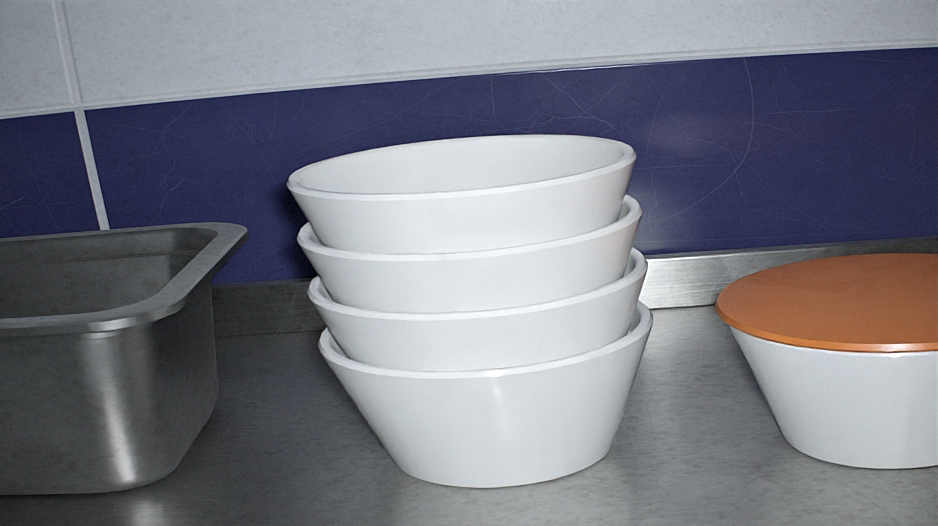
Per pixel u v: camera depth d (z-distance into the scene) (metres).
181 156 0.698
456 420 0.473
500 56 0.672
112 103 0.689
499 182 0.543
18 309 0.612
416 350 0.464
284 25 0.670
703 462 0.502
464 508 0.480
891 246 0.685
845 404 0.462
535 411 0.472
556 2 0.660
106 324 0.457
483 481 0.493
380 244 0.455
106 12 0.671
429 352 0.463
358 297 0.471
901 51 0.660
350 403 0.602
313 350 0.686
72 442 0.497
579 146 0.524
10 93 0.689
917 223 0.693
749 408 0.552
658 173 0.690
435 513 0.478
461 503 0.485
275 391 0.627
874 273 0.515
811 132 0.678
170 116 0.691
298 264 0.717
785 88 0.671
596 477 0.497
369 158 0.534
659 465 0.503
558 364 0.462
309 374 0.648
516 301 0.457
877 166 0.683
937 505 0.442
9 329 0.458
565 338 0.466
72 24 0.674
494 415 0.470
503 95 0.679
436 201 0.437
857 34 0.658
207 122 0.691
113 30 0.675
